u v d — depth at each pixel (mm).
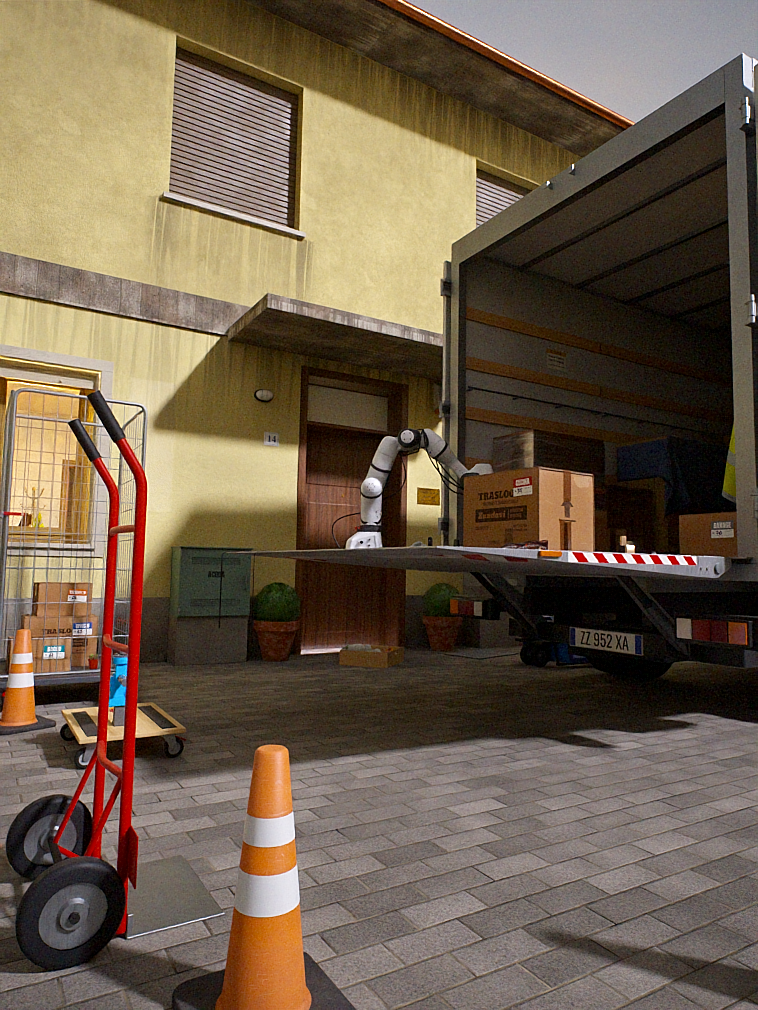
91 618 4176
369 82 6918
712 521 3046
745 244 2961
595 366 5527
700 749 3064
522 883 1725
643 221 4445
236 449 5926
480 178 7788
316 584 6502
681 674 5306
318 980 1270
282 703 3926
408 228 7051
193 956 1379
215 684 4509
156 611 5484
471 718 3618
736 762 2863
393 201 6975
